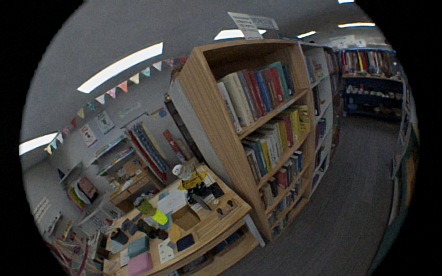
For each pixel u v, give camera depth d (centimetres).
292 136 60.0
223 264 79.7
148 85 192.3
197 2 59.8
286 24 146.1
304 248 74.7
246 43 31.5
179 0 50.1
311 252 67.7
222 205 62.8
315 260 59.0
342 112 217.1
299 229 93.6
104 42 49.9
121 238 55.2
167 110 222.9
